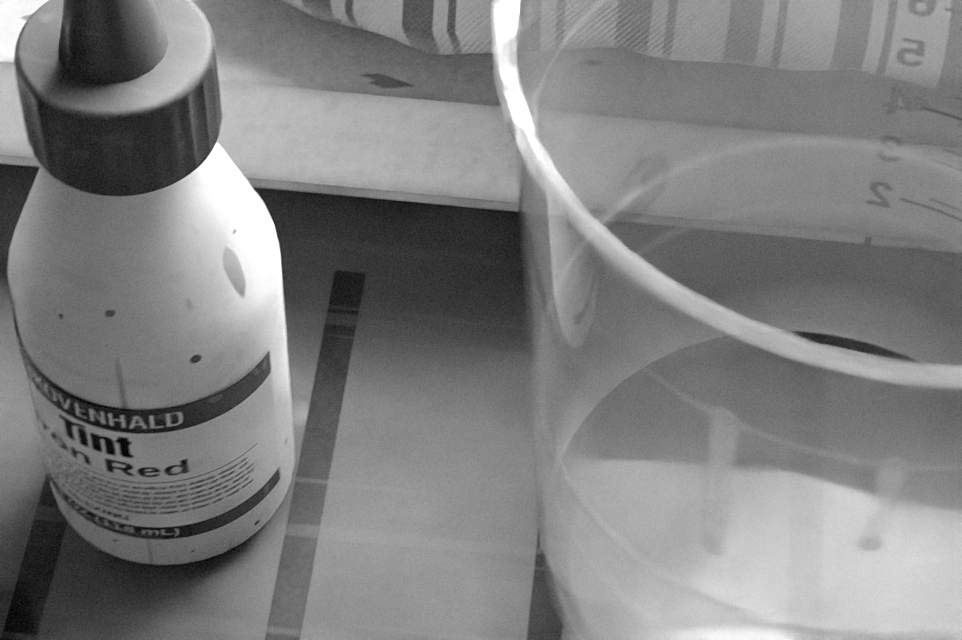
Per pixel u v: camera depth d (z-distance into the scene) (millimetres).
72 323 356
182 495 385
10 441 421
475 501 415
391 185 423
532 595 402
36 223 355
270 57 425
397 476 418
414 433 424
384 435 424
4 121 425
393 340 438
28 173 463
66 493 395
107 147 331
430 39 412
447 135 420
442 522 412
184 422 370
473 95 420
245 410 378
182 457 377
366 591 402
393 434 424
